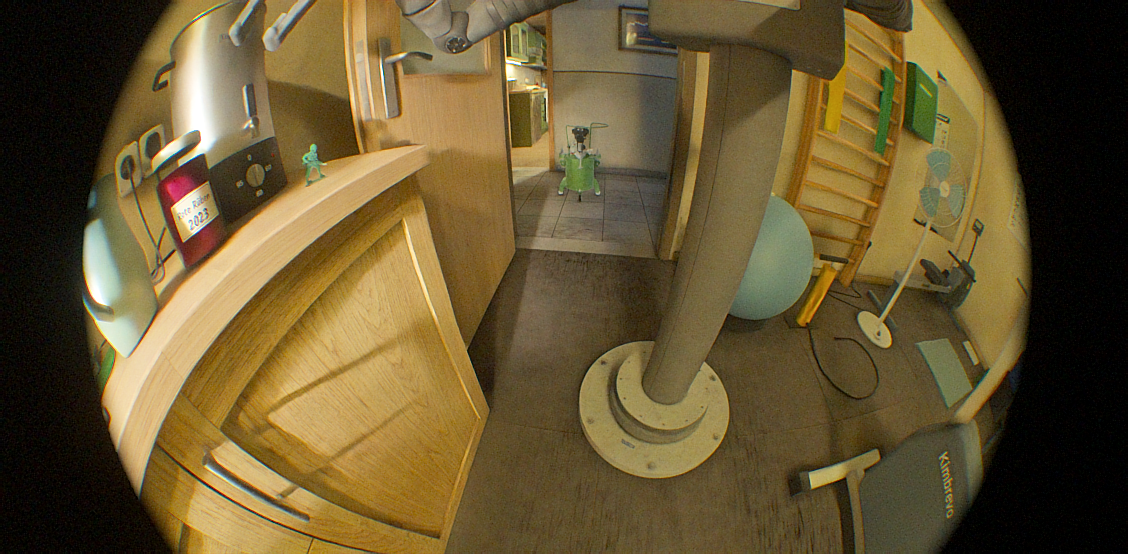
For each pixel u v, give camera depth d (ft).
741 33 0.839
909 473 0.662
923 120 1.741
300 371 0.737
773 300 3.109
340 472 0.839
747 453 2.390
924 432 0.706
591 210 7.387
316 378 0.812
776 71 0.918
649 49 7.231
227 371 0.417
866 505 1.000
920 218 3.187
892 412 2.033
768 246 2.947
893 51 1.510
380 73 1.557
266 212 0.738
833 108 2.790
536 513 2.126
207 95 0.383
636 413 2.541
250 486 0.317
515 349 3.813
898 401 2.114
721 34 0.911
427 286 1.599
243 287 0.467
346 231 0.944
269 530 0.349
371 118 1.658
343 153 2.149
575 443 2.743
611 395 2.899
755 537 1.586
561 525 2.026
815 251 4.693
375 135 1.740
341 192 0.824
